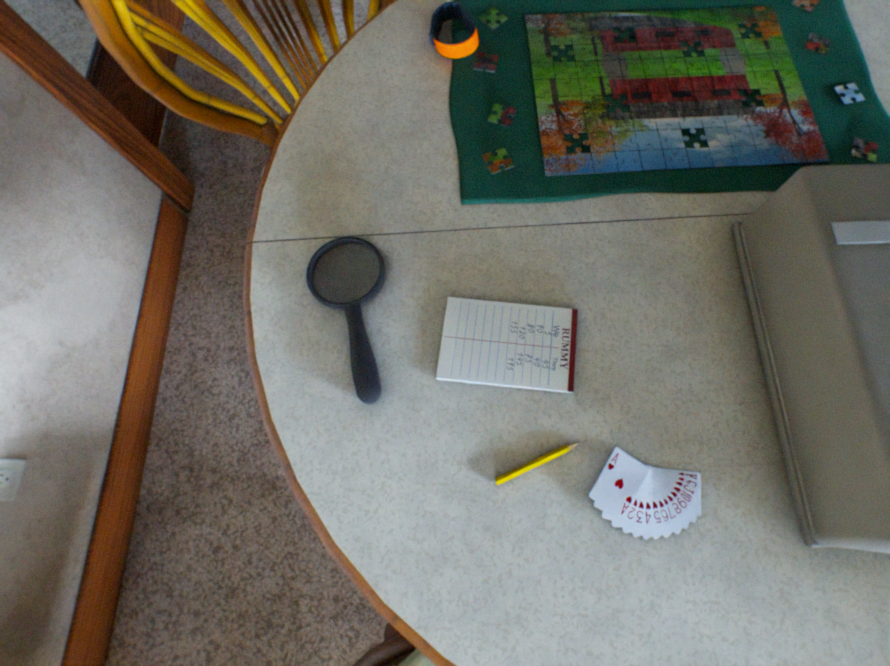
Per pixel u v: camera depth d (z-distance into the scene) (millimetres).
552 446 476
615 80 638
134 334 1167
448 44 624
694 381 502
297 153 591
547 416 486
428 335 513
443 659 412
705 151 600
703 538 449
